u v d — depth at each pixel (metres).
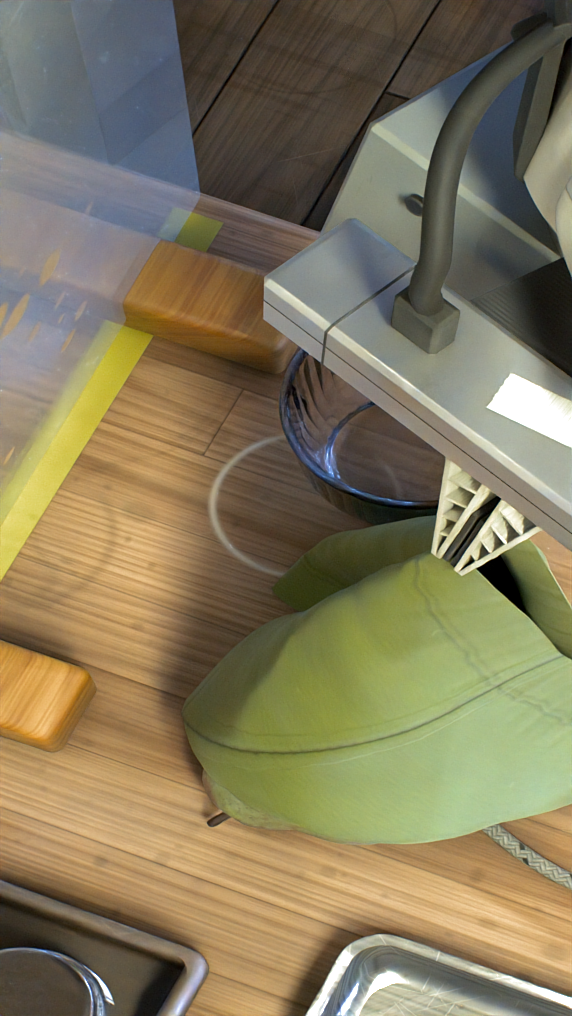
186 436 0.993
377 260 0.575
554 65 0.535
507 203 0.597
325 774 0.868
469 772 0.877
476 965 0.917
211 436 0.993
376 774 0.867
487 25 2.026
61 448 0.992
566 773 0.909
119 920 0.942
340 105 2.008
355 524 0.983
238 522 0.984
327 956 0.938
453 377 0.567
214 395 0.998
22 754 0.959
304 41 2.024
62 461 0.991
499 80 0.519
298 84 2.014
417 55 2.020
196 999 0.934
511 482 0.568
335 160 1.995
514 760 0.885
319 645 0.828
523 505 0.576
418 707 0.837
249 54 2.021
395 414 0.586
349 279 0.574
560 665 0.843
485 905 0.942
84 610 0.975
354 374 0.582
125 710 0.964
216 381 0.999
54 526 0.984
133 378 1.000
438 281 0.532
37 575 0.978
